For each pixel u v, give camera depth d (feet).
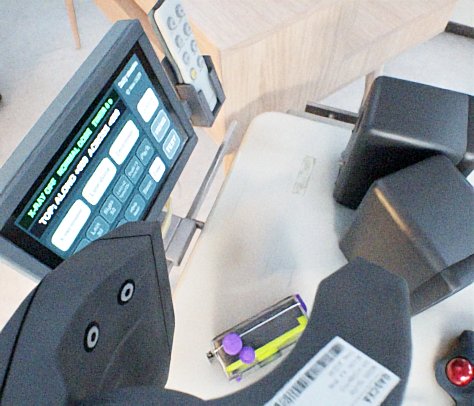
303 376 0.266
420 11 2.920
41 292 0.345
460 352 1.504
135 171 1.570
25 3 7.036
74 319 0.321
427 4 2.965
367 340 0.299
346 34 2.510
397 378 0.268
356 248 1.612
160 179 1.741
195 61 1.829
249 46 2.049
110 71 1.362
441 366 1.534
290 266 1.781
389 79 1.546
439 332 1.631
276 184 1.997
